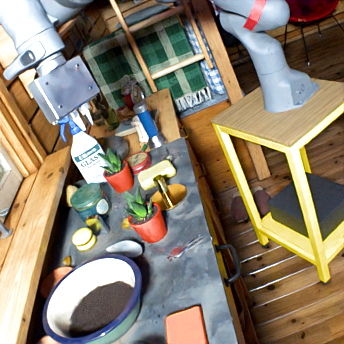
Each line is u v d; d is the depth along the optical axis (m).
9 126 1.104
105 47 1.814
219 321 0.618
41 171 1.160
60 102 0.722
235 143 2.166
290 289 1.551
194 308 0.642
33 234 0.863
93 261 0.767
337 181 1.969
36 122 1.304
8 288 0.724
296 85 1.312
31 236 0.859
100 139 1.453
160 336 0.637
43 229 0.867
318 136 2.372
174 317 0.642
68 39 2.137
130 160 1.175
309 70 3.213
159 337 0.636
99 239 0.950
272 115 1.337
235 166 1.578
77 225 1.044
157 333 0.645
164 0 1.040
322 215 1.476
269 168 2.311
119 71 1.886
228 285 0.793
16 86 1.245
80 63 0.767
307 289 1.514
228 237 1.970
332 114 1.233
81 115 1.849
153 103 1.826
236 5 1.119
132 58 1.845
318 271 1.473
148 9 3.273
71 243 0.982
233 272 1.442
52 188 1.026
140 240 0.884
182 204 0.936
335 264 1.554
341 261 1.552
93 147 1.131
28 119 1.249
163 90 1.924
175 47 1.852
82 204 0.985
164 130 1.526
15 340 0.593
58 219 1.103
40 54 0.683
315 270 1.575
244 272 1.734
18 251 0.827
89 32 2.808
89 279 0.771
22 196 1.066
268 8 1.121
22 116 1.181
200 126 2.098
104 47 1.813
